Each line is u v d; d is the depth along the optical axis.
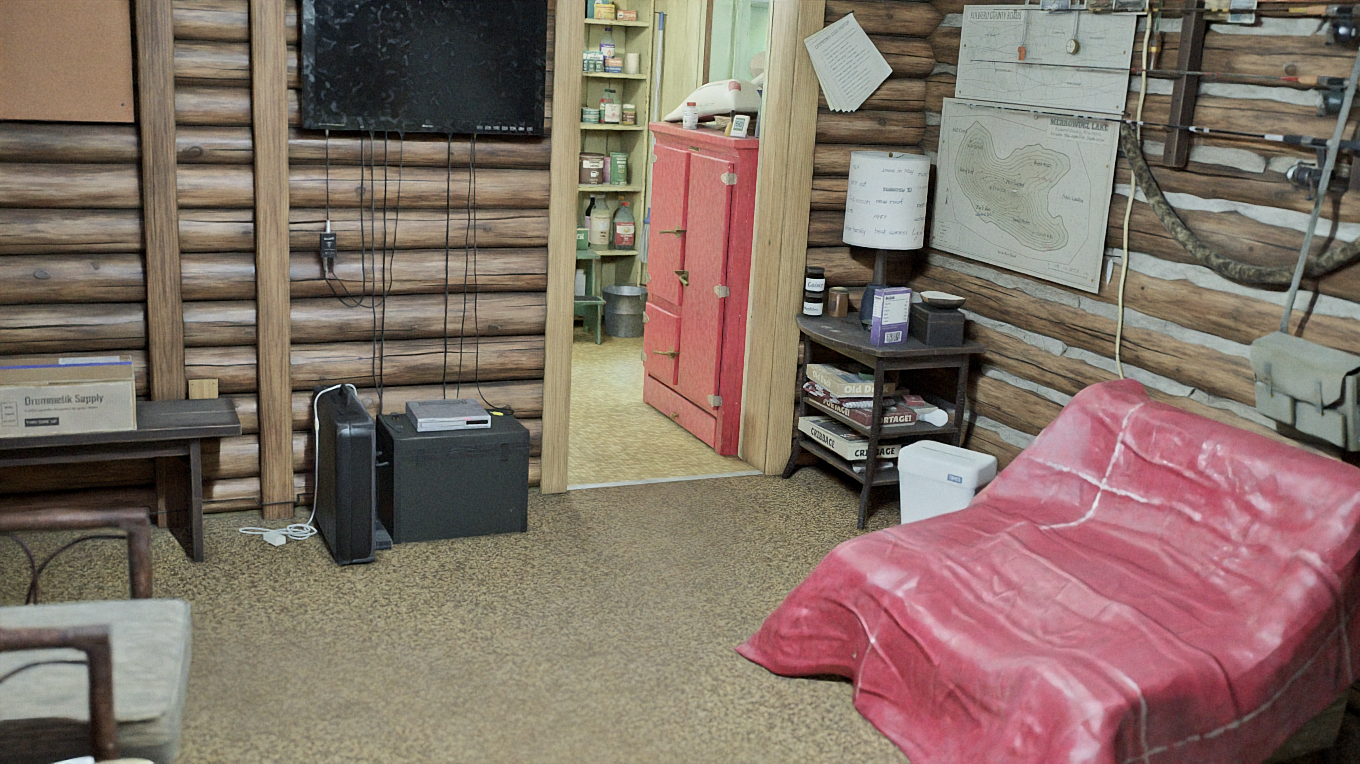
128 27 3.964
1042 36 4.464
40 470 4.190
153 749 2.371
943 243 5.033
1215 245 3.828
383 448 4.386
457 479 4.333
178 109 4.095
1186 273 3.971
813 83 4.873
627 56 7.457
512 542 4.374
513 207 4.621
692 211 5.501
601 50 7.491
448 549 4.284
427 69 4.252
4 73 3.867
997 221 4.726
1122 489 3.532
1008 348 4.730
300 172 4.294
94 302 4.175
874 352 4.532
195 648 3.517
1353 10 3.294
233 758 3.005
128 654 2.528
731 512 4.772
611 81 7.737
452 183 4.484
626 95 7.726
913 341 4.690
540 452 4.852
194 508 4.042
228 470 4.422
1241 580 3.120
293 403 4.461
